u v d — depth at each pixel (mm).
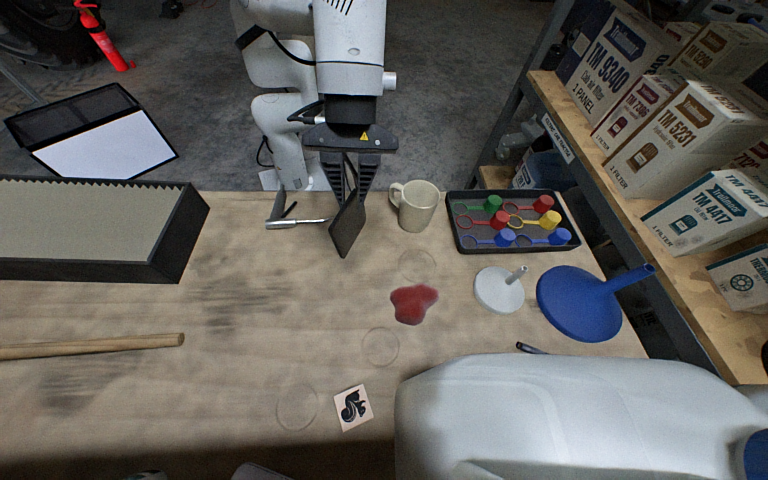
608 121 661
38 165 1831
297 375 448
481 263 582
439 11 3685
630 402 174
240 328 483
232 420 411
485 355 206
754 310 455
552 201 641
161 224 509
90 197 529
